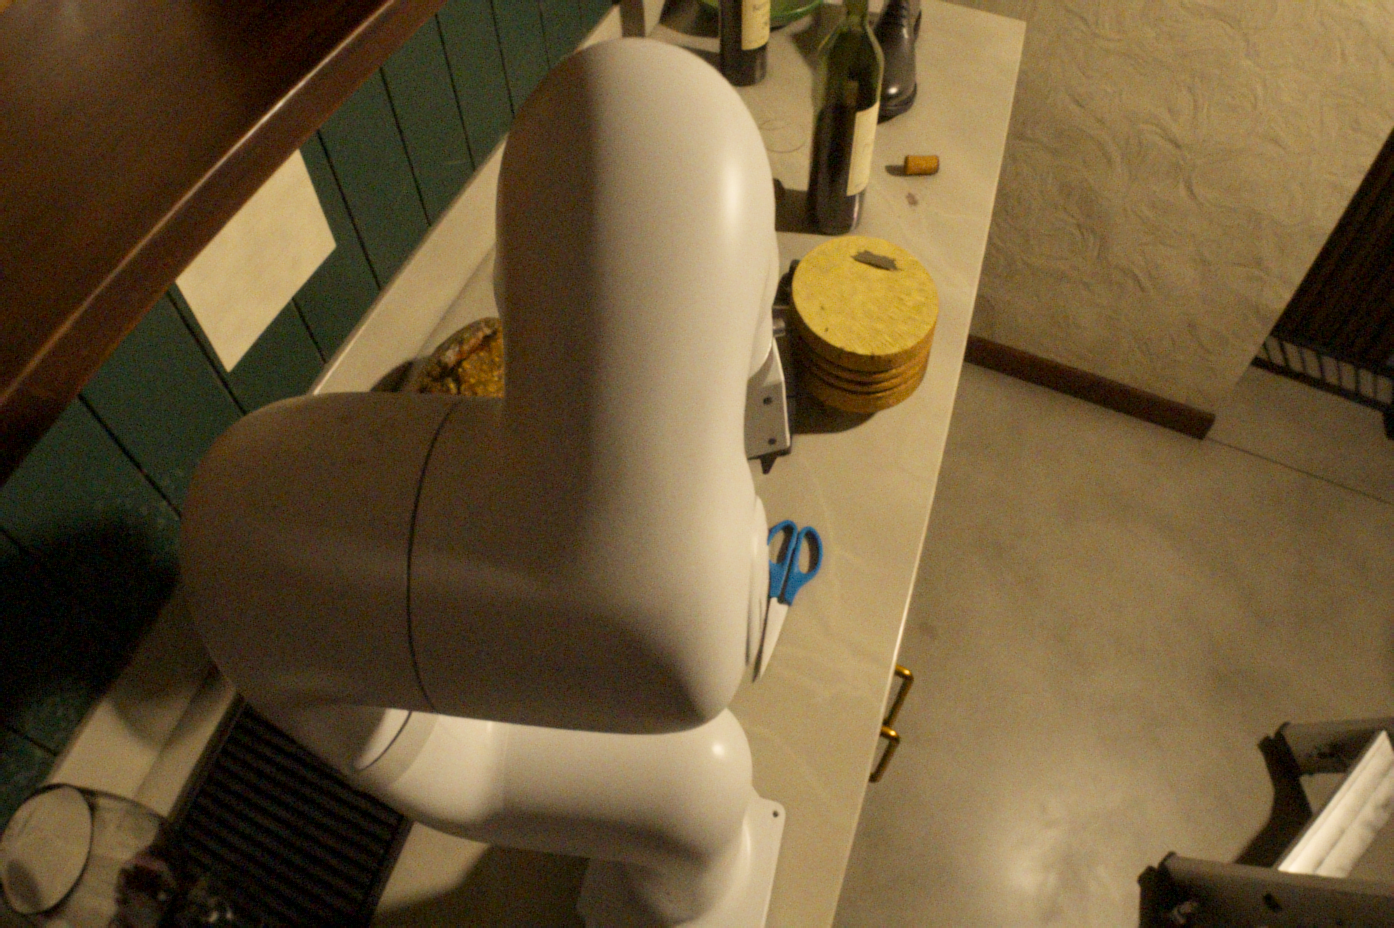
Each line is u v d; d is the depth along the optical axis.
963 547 1.772
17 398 0.227
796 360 0.788
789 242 0.951
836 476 0.770
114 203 0.271
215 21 0.345
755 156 0.194
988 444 1.923
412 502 0.185
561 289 0.177
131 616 0.576
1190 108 1.402
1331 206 1.401
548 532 0.179
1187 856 1.397
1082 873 1.393
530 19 0.911
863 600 0.699
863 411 0.777
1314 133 1.326
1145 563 1.738
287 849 0.583
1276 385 2.015
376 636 0.185
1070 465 1.886
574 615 0.180
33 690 0.500
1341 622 1.639
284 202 0.632
